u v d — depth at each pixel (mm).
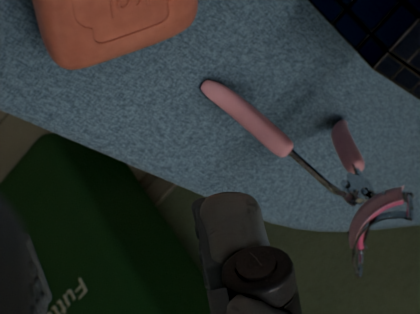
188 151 456
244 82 440
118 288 1444
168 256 1594
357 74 481
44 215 1601
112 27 334
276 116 472
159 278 1497
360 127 518
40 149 1656
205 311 1521
